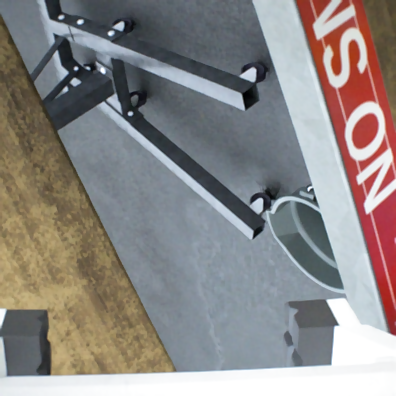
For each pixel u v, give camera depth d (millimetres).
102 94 2562
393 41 484
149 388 132
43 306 372
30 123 346
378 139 356
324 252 2100
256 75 2122
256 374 138
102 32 2468
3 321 176
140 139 2658
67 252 373
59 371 386
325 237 2121
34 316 179
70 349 387
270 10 318
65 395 130
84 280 383
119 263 394
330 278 2052
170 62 2231
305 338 175
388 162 364
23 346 170
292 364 182
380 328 399
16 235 354
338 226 374
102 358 400
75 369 391
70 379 136
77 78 2767
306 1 309
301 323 176
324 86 326
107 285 392
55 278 372
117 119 2706
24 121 344
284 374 137
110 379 136
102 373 403
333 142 339
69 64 2813
